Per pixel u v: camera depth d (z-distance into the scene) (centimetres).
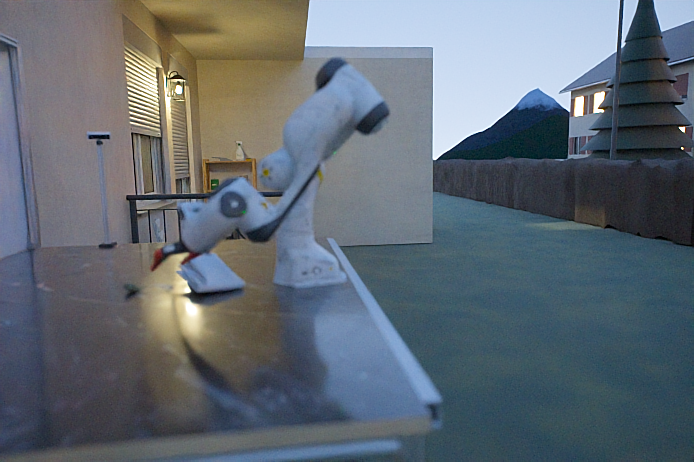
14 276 169.8
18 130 220.9
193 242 119.9
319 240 232.9
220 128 708.2
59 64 282.9
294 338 105.1
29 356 98.7
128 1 409.0
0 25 227.6
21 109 219.4
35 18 258.7
